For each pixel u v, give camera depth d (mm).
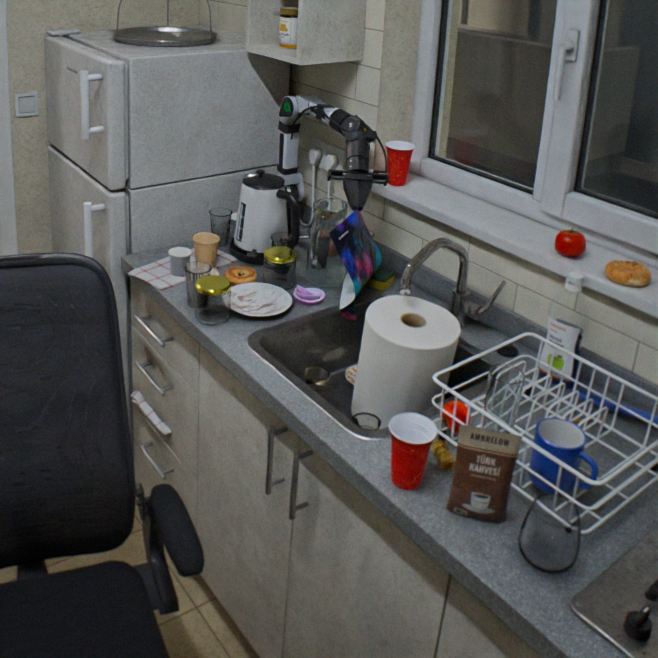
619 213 1506
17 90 2443
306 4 1854
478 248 1714
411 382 1458
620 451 1241
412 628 1156
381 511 1158
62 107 2261
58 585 1427
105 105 1950
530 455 1238
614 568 981
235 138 2173
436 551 1053
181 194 2115
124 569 1478
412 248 1908
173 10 2691
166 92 2016
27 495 1448
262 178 2020
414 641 1154
